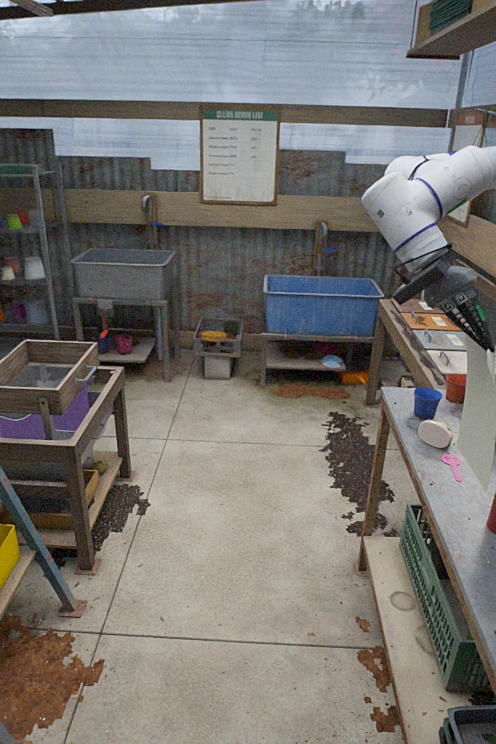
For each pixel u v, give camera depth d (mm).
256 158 3659
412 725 1438
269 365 3741
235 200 3786
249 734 1595
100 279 3535
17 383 2430
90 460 2585
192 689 1722
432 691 1529
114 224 4000
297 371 4036
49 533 2176
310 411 3466
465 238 3125
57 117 3611
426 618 1729
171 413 3396
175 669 1786
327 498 2649
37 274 3742
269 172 3694
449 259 3711
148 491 2668
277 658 1834
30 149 3788
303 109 3525
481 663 1472
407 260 1064
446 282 1055
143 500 2598
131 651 1843
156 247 3932
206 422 3304
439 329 2766
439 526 1222
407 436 1584
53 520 2182
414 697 1512
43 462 2014
